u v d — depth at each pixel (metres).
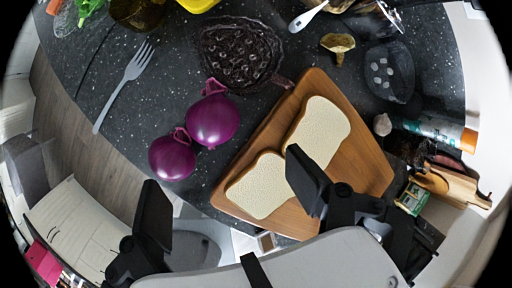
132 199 1.183
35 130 0.597
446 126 0.203
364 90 0.295
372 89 0.299
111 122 0.218
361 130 0.279
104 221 0.986
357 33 0.247
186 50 0.216
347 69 0.275
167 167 0.189
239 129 0.270
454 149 0.239
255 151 0.248
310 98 0.227
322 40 0.244
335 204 0.064
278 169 0.250
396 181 0.426
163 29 0.195
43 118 0.661
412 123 0.315
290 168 0.103
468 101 0.132
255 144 0.245
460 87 0.136
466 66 0.096
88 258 0.551
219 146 0.272
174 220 0.411
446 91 0.187
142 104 0.225
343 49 0.220
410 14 0.148
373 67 0.270
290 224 0.312
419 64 0.224
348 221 0.055
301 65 0.257
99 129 0.214
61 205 0.610
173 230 0.417
